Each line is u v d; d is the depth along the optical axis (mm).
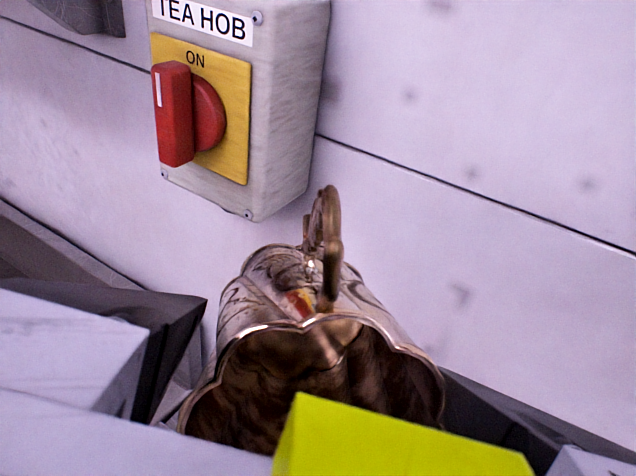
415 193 283
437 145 261
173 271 480
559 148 227
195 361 504
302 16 232
